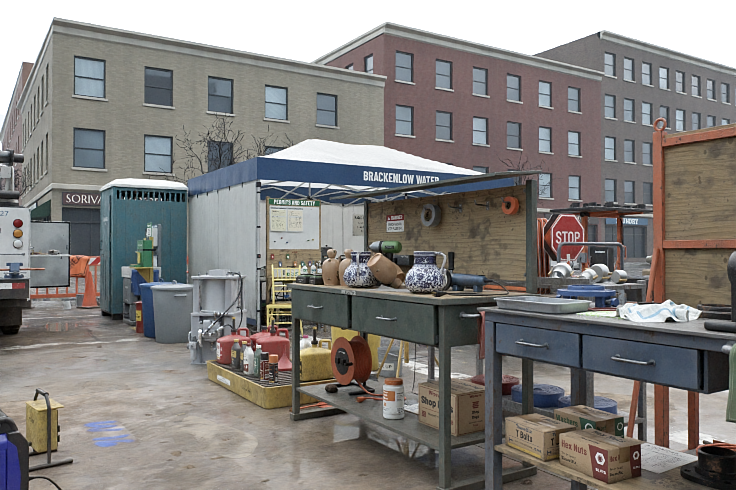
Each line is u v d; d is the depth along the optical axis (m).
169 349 6.985
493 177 3.104
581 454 2.172
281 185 11.762
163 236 10.315
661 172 3.089
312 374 4.577
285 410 4.297
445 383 2.774
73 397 4.686
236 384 4.783
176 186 10.416
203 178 10.088
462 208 3.524
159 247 9.438
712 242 2.874
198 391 4.884
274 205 8.368
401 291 3.208
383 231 4.199
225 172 9.209
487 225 3.353
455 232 3.574
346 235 12.503
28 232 7.382
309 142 10.113
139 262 8.831
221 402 4.527
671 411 4.257
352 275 3.502
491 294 2.934
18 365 6.008
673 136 3.057
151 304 7.948
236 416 4.142
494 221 3.308
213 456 3.333
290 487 2.894
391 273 3.426
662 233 3.084
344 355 3.912
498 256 3.281
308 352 4.585
